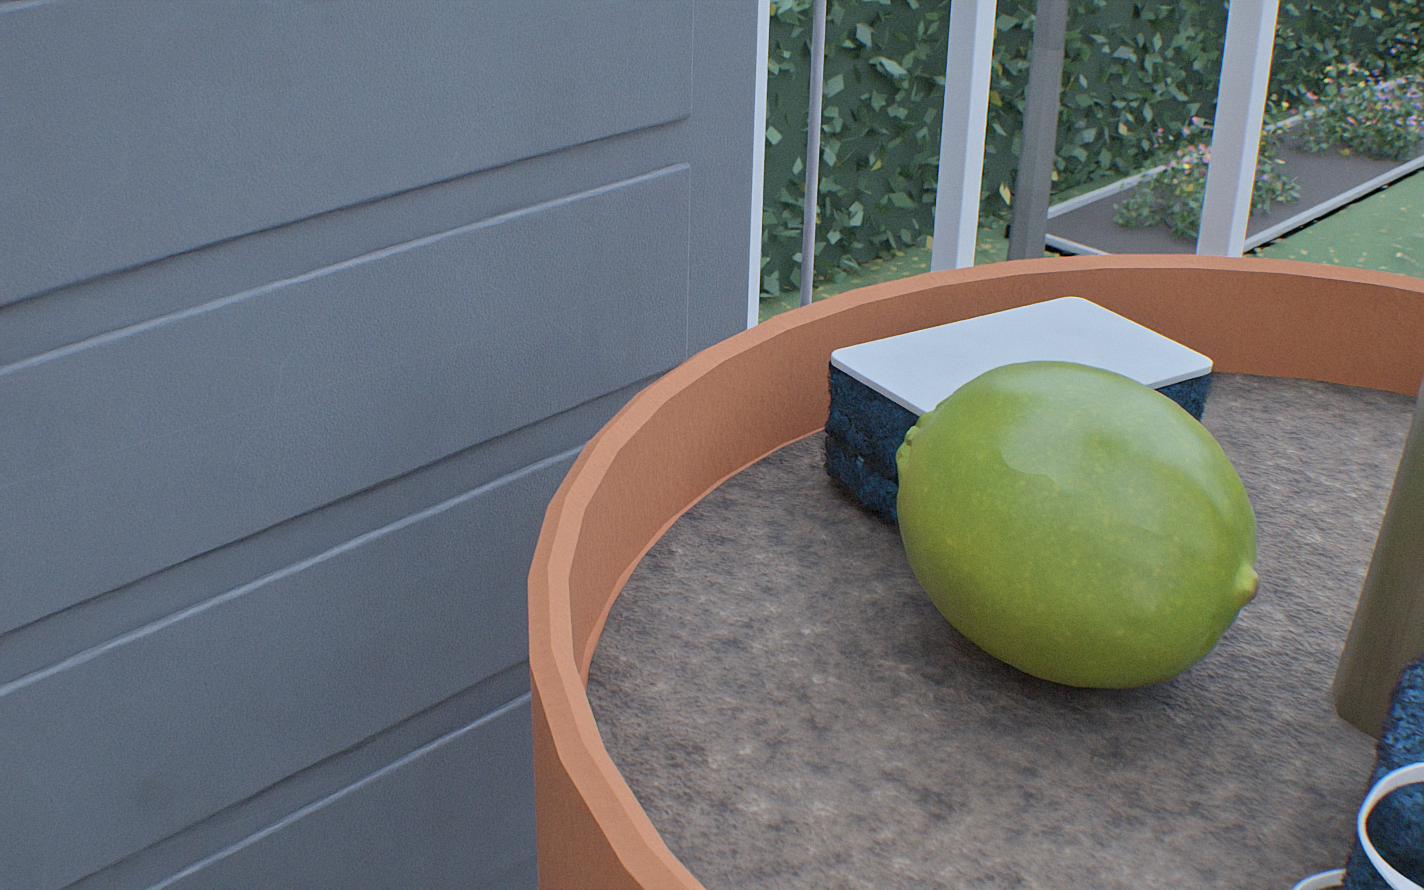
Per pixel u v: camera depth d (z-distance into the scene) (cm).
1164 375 37.2
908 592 34.4
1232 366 44.8
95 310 35.1
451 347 42.5
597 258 45.2
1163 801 28.4
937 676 31.7
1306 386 44.0
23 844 37.9
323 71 36.9
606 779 23.8
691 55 45.1
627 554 35.1
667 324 48.2
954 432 30.2
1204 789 28.7
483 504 45.3
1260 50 51.2
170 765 40.4
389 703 45.2
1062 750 29.7
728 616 33.5
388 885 47.7
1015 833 27.6
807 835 27.6
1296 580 35.0
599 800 23.6
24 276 33.3
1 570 35.2
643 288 46.9
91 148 33.4
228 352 37.7
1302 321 43.9
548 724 25.4
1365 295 43.2
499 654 47.8
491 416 44.4
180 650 39.5
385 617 44.0
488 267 42.5
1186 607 28.3
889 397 35.8
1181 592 28.2
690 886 21.9
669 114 45.3
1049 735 30.1
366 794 45.8
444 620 45.7
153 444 37.0
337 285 39.3
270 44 35.6
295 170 37.3
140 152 34.3
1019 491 28.7
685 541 36.1
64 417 35.1
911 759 29.4
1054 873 26.7
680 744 29.7
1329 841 27.4
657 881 22.1
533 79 41.4
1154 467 28.5
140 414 36.5
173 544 38.3
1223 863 26.9
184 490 38.0
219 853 42.7
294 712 42.8
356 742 44.8
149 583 38.5
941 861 27.0
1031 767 29.2
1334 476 39.4
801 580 34.8
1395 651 29.2
